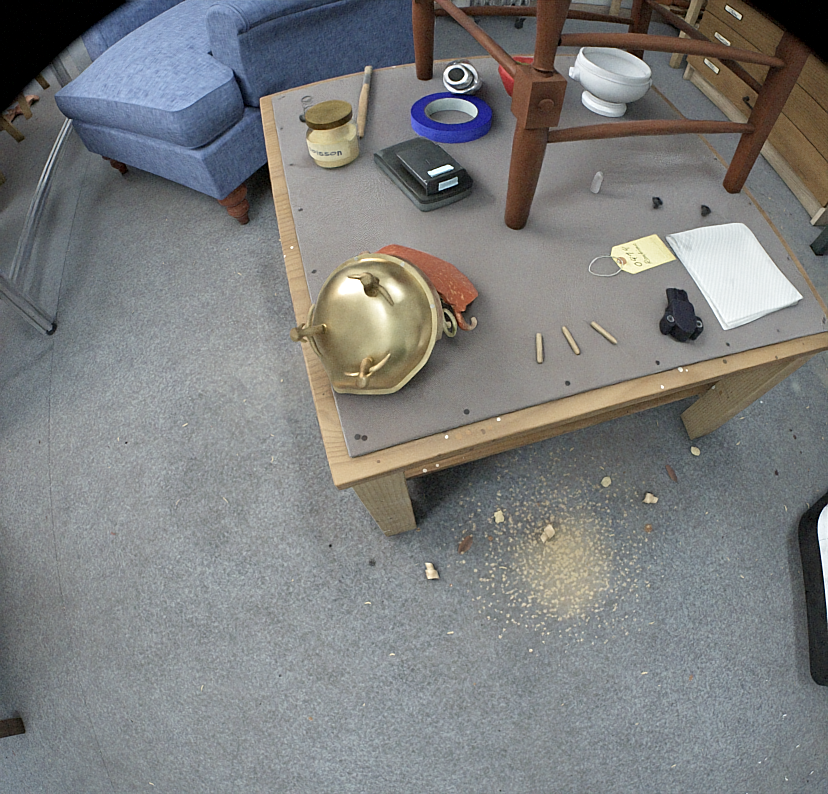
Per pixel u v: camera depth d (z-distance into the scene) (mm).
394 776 816
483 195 578
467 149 604
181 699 843
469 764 823
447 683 864
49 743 791
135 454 969
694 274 549
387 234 559
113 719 822
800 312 547
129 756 802
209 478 957
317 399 511
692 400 1006
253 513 940
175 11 728
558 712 848
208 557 917
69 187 1227
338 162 581
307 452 971
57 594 886
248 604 895
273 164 608
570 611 897
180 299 1069
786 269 566
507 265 548
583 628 888
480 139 611
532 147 424
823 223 1177
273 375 1013
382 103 638
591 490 954
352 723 842
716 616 889
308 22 722
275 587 905
